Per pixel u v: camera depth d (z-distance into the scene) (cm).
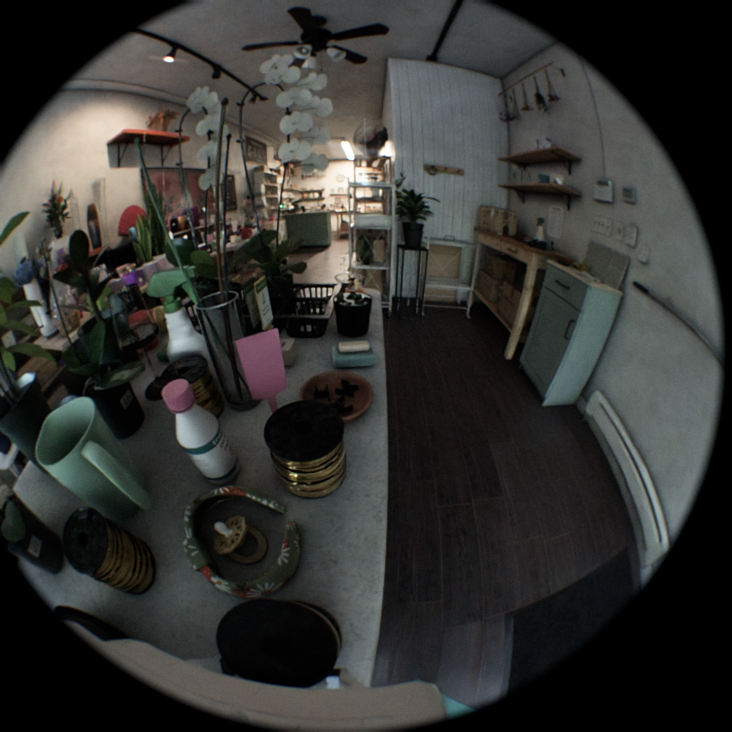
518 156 132.1
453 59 102.6
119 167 130.6
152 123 134.9
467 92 134.9
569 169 92.8
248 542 22.0
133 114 108.3
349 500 27.1
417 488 96.8
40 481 18.7
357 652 11.1
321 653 7.8
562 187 95.0
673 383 37.5
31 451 17.2
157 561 17.3
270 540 22.5
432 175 202.8
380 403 41.3
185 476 28.8
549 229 143.5
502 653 23.4
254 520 24.6
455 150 182.0
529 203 163.3
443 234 236.9
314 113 42.8
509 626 33.5
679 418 29.5
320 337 60.4
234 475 29.1
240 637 8.3
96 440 18.0
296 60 106.2
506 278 201.5
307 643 8.5
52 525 13.4
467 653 29.6
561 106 62.1
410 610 51.8
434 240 208.1
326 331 62.8
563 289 104.8
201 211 267.7
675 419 32.4
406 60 123.3
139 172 159.6
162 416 38.4
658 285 46.0
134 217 168.7
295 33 79.7
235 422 38.2
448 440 117.3
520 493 84.1
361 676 8.3
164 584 14.9
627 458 59.9
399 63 127.6
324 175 780.3
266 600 11.4
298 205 852.7
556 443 101.9
